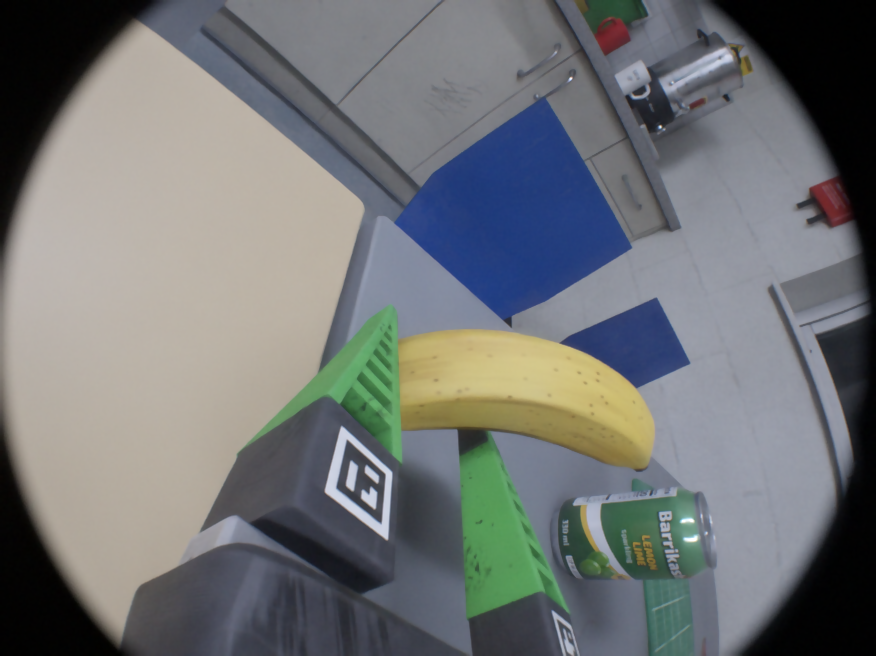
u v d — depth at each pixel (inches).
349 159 56.76
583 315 62.81
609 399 5.67
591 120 46.79
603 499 11.45
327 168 52.37
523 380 5.22
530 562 4.07
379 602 6.61
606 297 61.34
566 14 35.86
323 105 50.83
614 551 10.22
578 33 37.28
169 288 5.56
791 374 38.78
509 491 5.08
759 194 50.22
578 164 24.02
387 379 3.69
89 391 4.38
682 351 38.38
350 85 45.98
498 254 29.52
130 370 4.84
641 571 9.86
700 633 24.79
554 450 13.85
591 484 15.59
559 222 27.38
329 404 2.45
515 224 27.54
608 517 10.73
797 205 44.61
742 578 33.46
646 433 6.18
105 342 4.68
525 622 3.59
